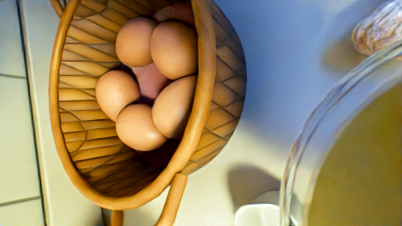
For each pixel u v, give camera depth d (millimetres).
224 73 159
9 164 279
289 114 184
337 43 166
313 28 176
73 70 268
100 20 258
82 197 311
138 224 281
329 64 169
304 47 179
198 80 140
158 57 202
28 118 311
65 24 245
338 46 166
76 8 241
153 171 246
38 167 303
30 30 343
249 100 204
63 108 261
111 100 244
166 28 202
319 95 172
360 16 159
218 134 177
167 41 196
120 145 276
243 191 204
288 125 184
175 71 201
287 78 186
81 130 264
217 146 192
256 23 202
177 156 147
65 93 264
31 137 305
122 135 227
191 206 236
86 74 277
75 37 258
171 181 154
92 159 248
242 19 210
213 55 139
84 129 266
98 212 318
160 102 197
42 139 302
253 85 202
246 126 204
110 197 191
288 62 185
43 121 311
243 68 194
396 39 128
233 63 174
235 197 209
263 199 161
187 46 195
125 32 226
